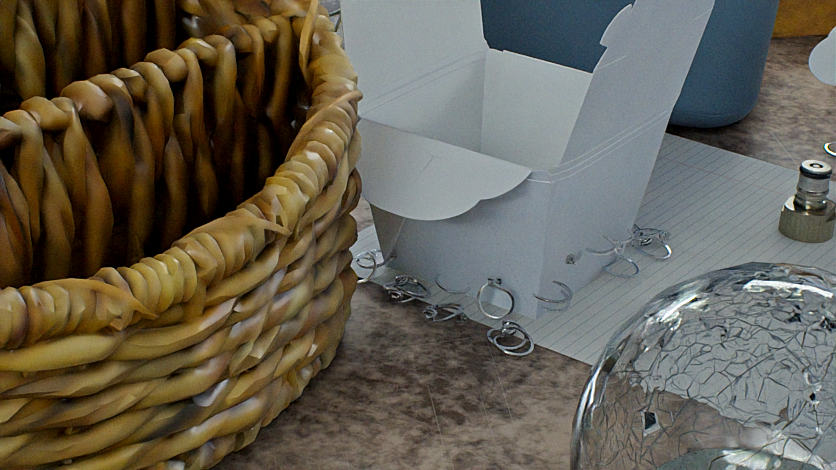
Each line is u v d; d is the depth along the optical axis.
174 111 0.768
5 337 0.613
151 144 0.752
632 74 0.830
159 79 0.742
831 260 0.962
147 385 0.679
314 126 0.766
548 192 0.826
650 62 0.843
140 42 0.835
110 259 0.760
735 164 1.081
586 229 0.882
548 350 0.853
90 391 0.653
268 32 0.797
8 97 0.791
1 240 0.696
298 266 0.755
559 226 0.849
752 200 1.031
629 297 0.908
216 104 0.783
